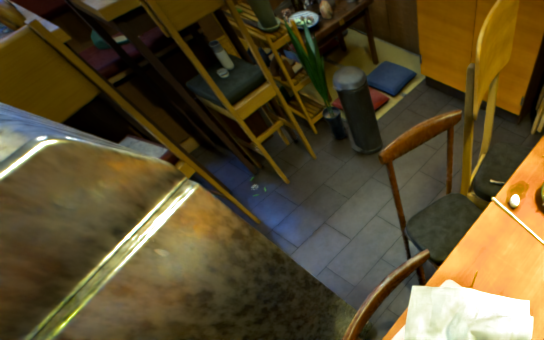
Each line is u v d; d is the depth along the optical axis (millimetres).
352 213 1386
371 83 1707
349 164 1509
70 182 228
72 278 251
